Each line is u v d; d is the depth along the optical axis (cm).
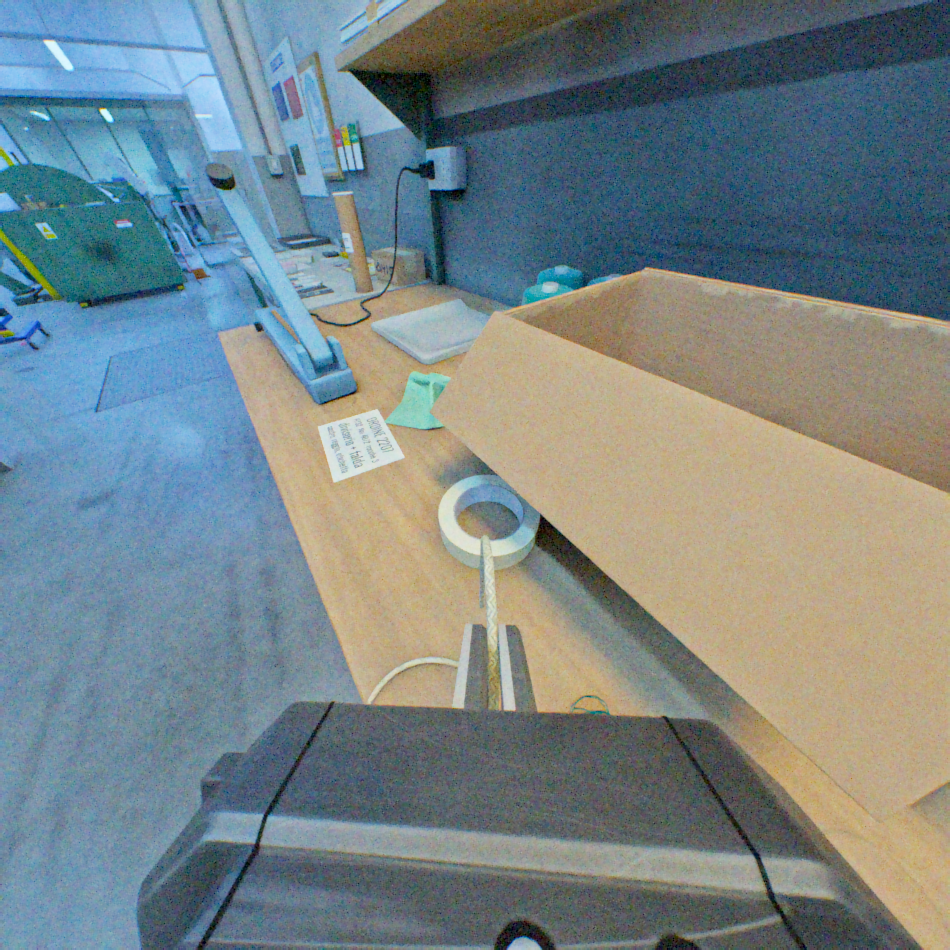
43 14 525.7
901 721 12.3
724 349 36.8
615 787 5.1
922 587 12.7
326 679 103.3
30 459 196.3
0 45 699.8
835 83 36.5
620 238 61.6
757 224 46.2
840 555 14.2
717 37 41.9
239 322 366.2
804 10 36.1
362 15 61.0
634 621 28.3
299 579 129.4
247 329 88.1
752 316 33.5
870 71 34.6
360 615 29.8
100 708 100.5
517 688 8.8
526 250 80.2
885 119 35.1
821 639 14.0
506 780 5.3
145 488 172.6
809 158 40.2
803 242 43.5
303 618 117.9
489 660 12.1
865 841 18.8
